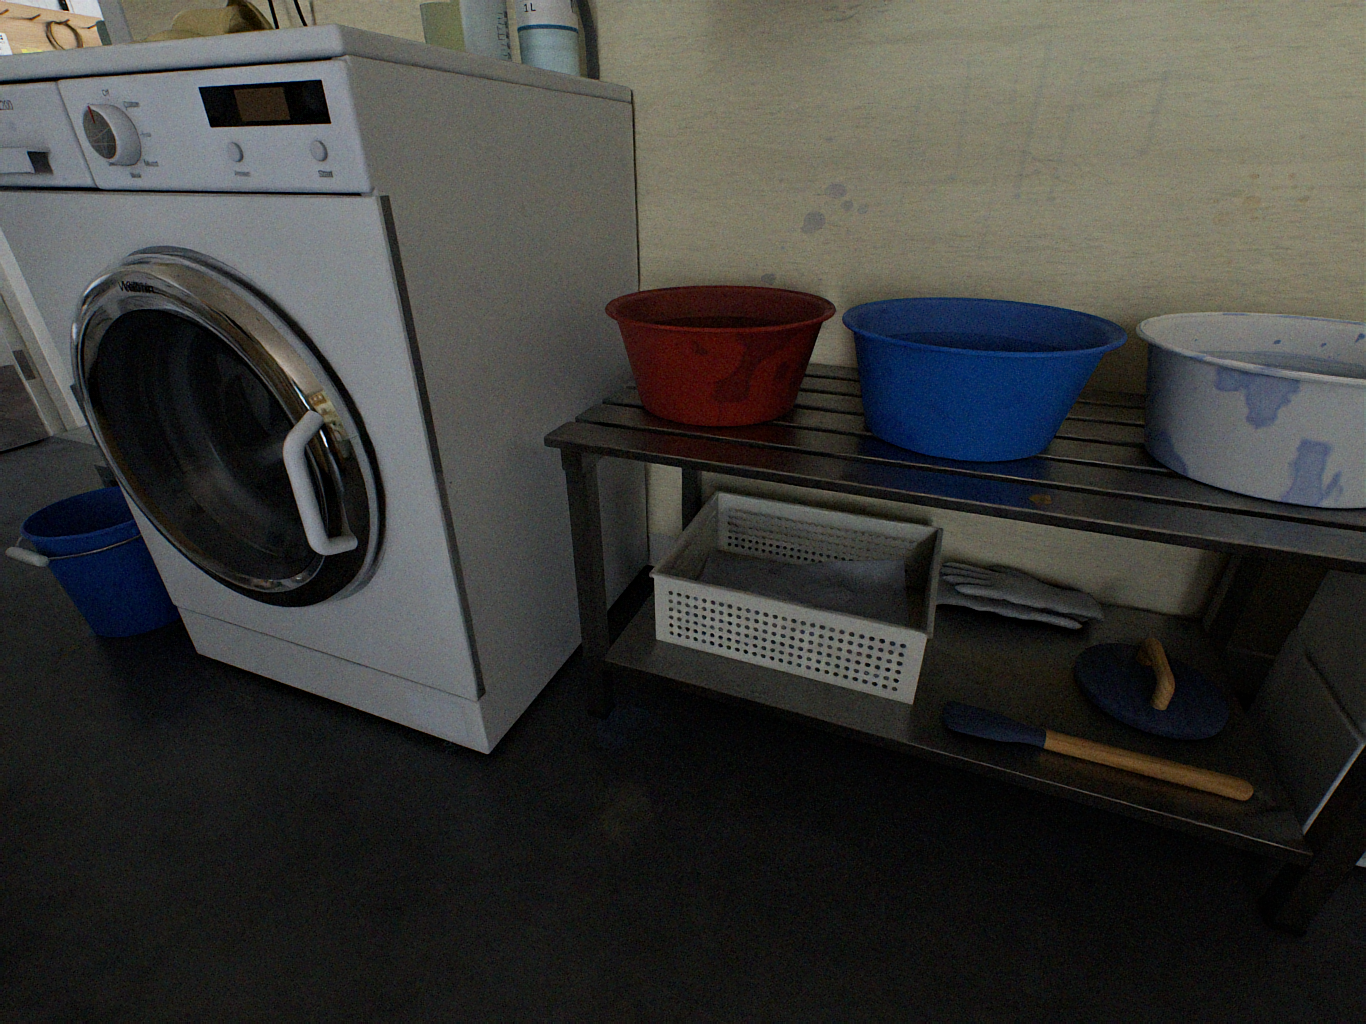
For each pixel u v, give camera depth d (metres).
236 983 0.686
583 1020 0.653
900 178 0.918
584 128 0.881
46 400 2.073
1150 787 0.747
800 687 0.893
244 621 1.012
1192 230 0.826
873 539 1.081
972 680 0.903
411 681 0.918
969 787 0.892
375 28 1.108
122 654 1.151
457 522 0.775
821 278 1.016
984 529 1.094
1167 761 0.755
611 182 0.970
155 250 0.731
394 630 0.874
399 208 0.619
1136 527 0.588
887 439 0.760
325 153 0.580
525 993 0.675
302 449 0.662
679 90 0.975
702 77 0.956
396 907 0.754
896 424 0.734
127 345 0.779
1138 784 0.751
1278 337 0.750
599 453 0.774
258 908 0.755
